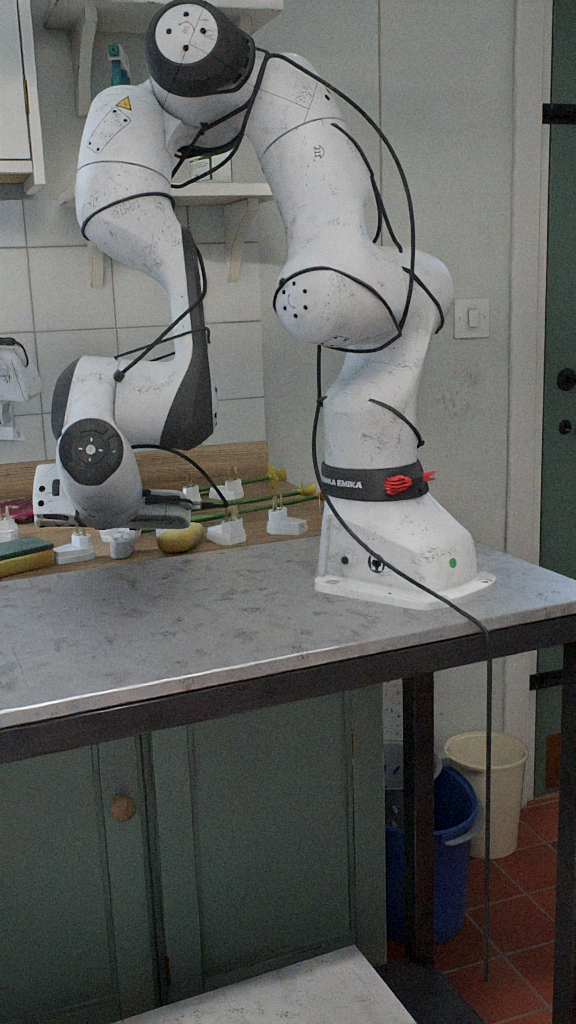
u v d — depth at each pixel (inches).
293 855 62.87
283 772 61.38
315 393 81.05
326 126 43.64
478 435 87.08
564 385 89.00
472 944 77.19
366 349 44.74
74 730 34.84
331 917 64.85
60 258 71.82
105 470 41.32
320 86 44.40
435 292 44.96
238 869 61.70
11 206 69.98
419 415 84.70
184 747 58.33
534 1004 70.60
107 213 43.90
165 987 62.20
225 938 62.41
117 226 43.98
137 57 71.10
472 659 41.30
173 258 44.47
